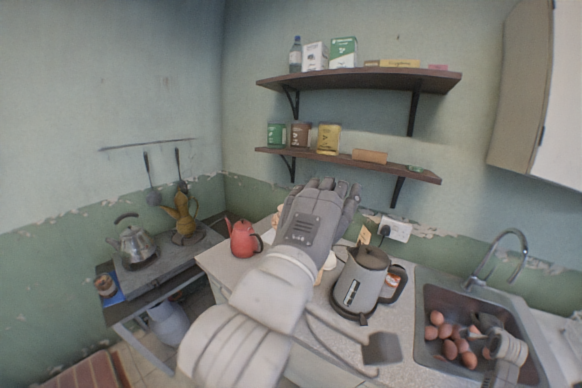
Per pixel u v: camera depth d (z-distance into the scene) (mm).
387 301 447
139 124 761
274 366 75
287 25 697
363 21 509
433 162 551
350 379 401
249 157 1145
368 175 733
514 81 236
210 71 1005
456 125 458
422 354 315
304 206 197
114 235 768
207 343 83
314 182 245
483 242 478
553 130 145
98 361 565
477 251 499
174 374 722
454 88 419
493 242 408
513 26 176
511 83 251
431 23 371
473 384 193
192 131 1056
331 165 827
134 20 511
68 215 541
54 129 416
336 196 198
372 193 745
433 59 425
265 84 700
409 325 412
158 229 1014
